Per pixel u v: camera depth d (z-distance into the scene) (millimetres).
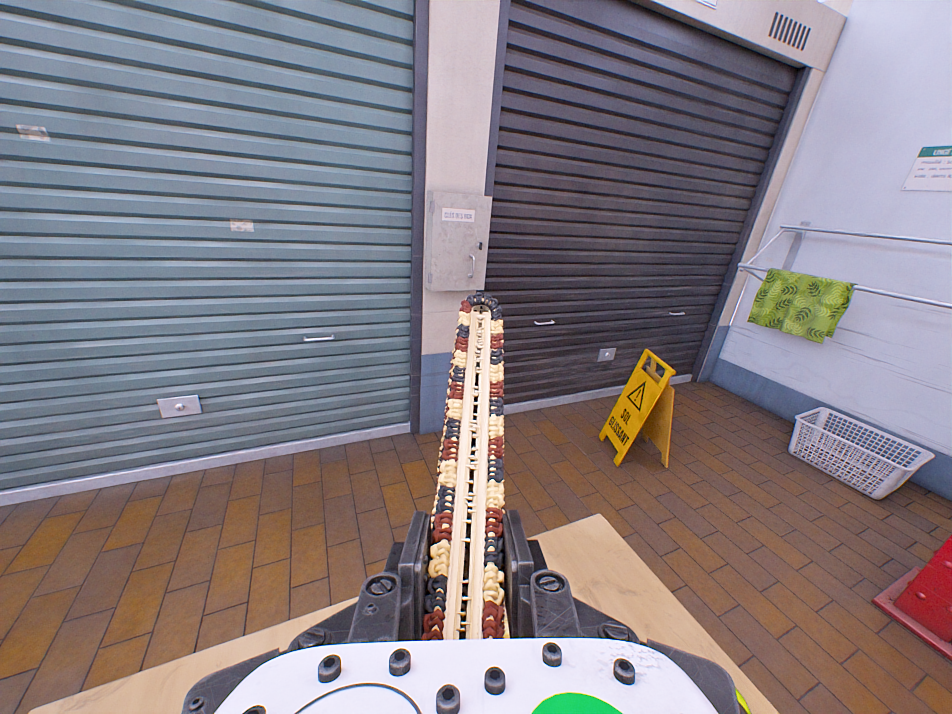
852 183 2183
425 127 1492
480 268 1723
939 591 1242
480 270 1727
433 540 156
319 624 104
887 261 2081
